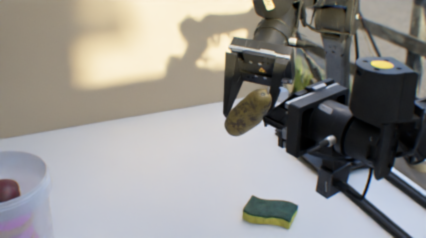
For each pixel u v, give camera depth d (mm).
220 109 1588
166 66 1520
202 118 1527
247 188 1168
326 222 1041
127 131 1447
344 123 576
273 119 704
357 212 1070
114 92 1486
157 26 1457
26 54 1336
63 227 1025
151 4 1423
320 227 1025
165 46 1493
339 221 1042
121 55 1449
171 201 1120
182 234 1010
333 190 638
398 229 982
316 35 5438
